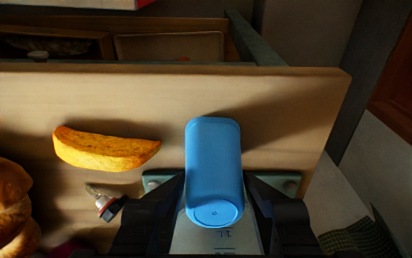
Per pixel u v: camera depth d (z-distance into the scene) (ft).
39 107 0.776
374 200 2.171
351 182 2.509
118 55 2.430
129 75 0.715
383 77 2.099
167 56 2.513
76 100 0.762
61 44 2.234
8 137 0.847
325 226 2.096
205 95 0.756
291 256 0.354
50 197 1.045
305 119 0.815
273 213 0.411
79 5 0.987
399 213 1.895
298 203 0.418
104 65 0.768
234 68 0.768
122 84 0.731
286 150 0.898
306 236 0.381
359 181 2.381
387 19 2.022
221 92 0.751
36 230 1.061
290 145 0.883
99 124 0.818
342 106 2.663
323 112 0.799
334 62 2.685
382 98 2.223
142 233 0.395
